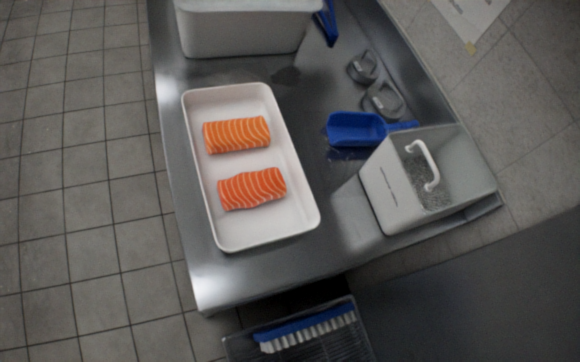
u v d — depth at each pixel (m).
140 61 1.594
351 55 0.797
